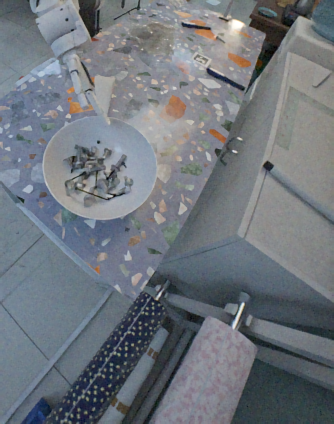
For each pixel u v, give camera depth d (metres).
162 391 0.677
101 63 0.828
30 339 0.880
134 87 0.747
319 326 0.376
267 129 0.617
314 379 0.299
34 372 0.795
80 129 0.567
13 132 0.643
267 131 0.607
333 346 0.238
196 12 1.134
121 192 0.497
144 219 0.484
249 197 0.469
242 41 0.956
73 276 1.063
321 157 0.512
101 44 0.908
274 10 1.450
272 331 0.331
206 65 0.827
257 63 1.812
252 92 1.241
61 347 0.840
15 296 0.999
